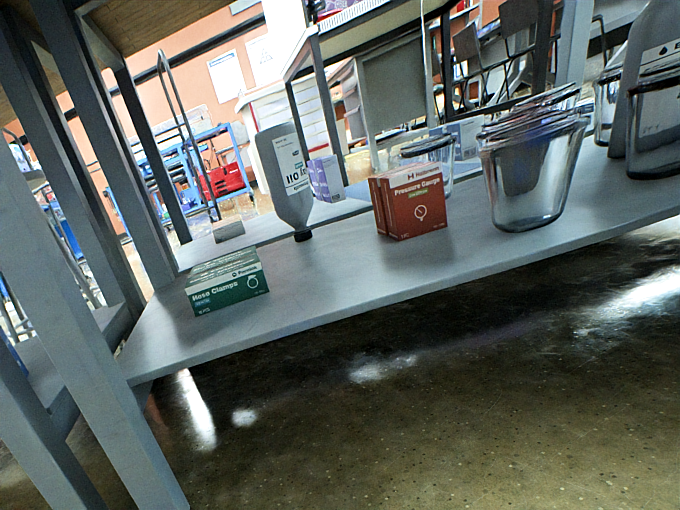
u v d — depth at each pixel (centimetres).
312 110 300.2
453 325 76.9
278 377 85.6
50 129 79.4
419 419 59.2
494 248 45.9
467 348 69.0
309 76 286.2
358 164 433.8
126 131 701.3
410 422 59.5
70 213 87.5
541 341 62.5
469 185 77.5
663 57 49.2
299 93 293.9
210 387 93.5
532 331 65.7
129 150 90.2
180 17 112.4
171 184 142.2
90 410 48.8
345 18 182.7
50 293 41.1
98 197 98.3
